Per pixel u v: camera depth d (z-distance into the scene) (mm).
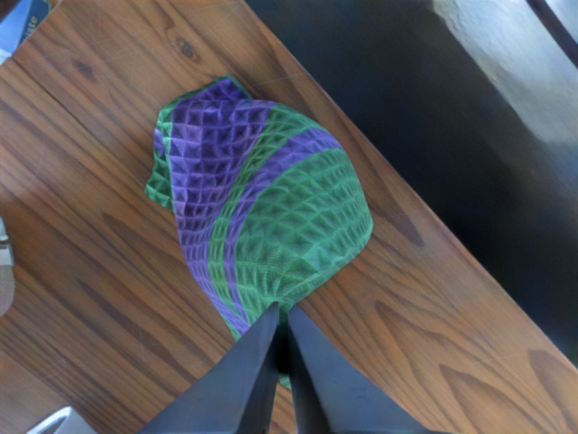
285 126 207
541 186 365
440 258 285
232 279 164
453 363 300
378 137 723
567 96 248
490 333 297
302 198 165
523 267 620
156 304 279
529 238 497
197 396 76
